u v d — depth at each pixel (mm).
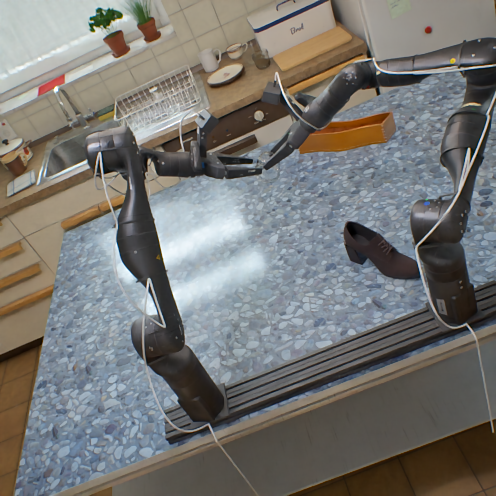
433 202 1137
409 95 2226
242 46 2864
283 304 1611
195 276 1867
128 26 2894
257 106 2462
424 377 1811
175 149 2511
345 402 1852
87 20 2714
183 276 1892
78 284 2102
